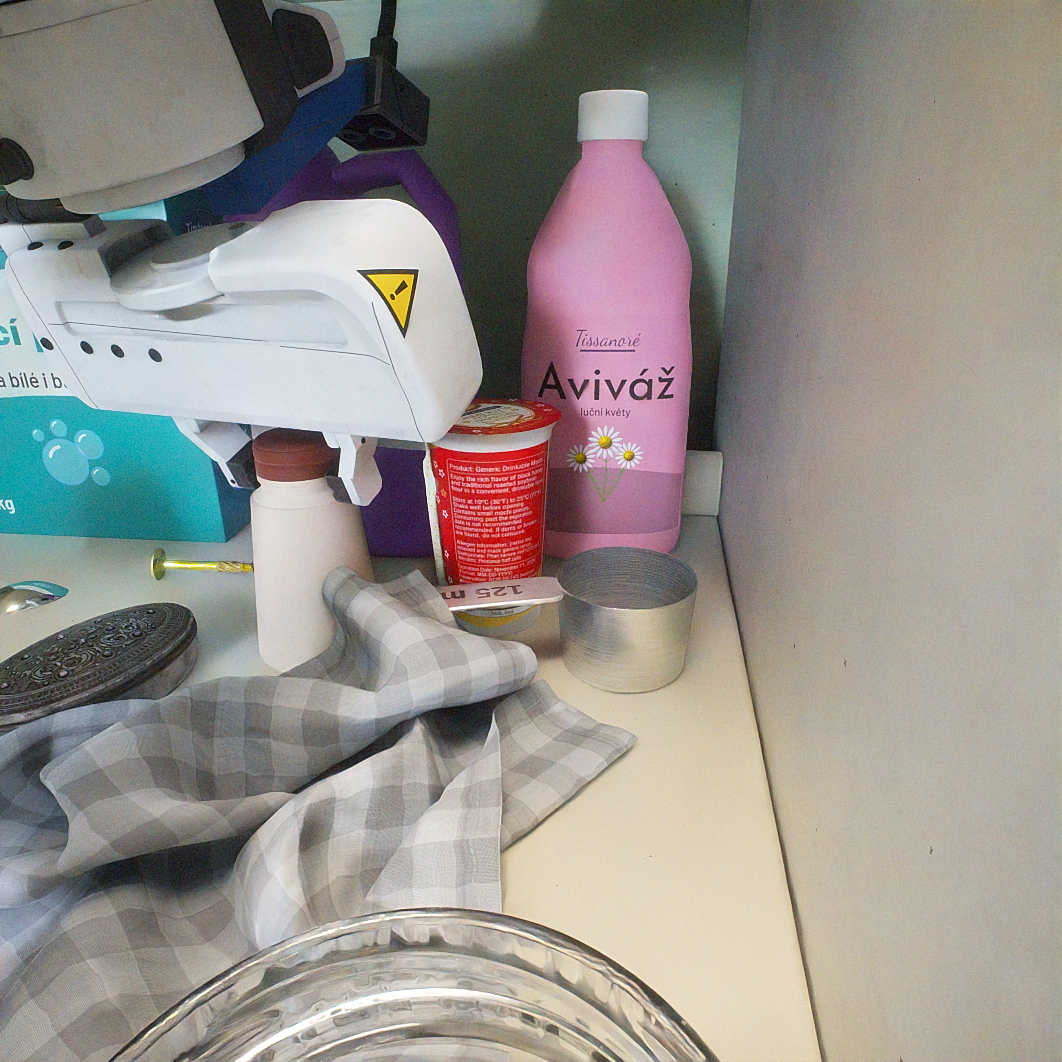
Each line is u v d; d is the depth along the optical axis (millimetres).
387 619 283
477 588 336
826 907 201
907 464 157
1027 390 109
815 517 237
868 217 195
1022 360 111
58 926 202
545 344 414
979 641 120
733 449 465
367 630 286
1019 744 106
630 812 269
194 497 481
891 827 155
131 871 228
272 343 268
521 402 382
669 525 454
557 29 521
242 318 267
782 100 345
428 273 248
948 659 131
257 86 239
